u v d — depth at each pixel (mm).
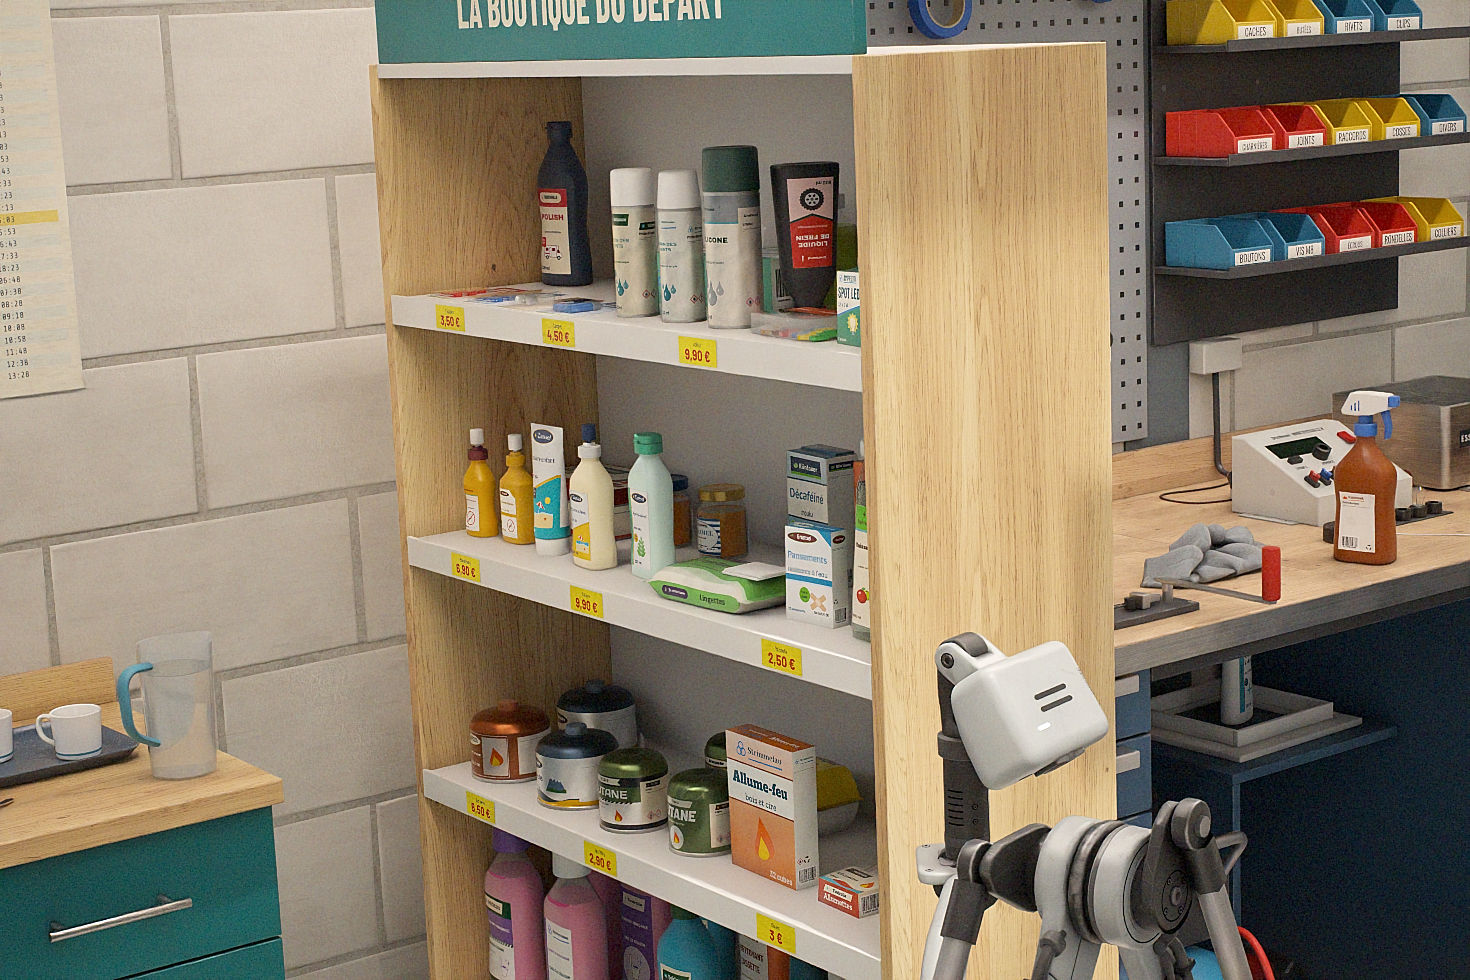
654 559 3058
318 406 3549
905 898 2666
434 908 3482
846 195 3037
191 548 3461
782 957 3183
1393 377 4929
